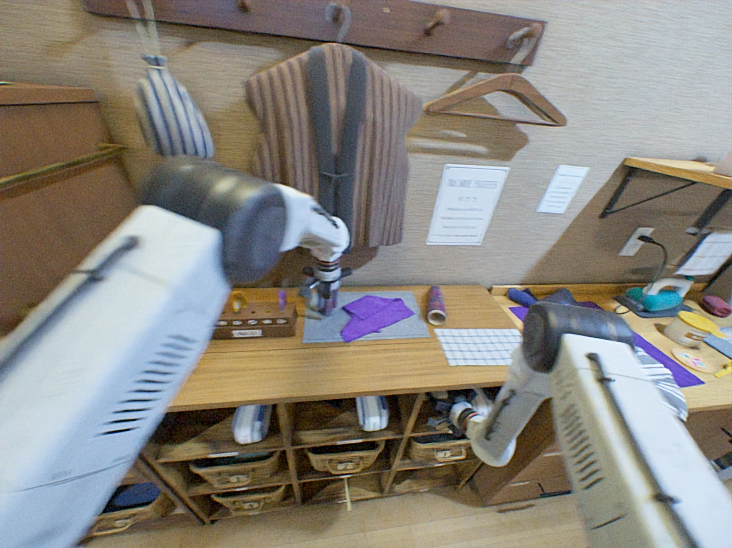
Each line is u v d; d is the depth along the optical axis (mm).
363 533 1066
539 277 1055
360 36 554
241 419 735
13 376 155
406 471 1190
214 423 789
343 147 605
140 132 616
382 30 553
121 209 633
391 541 1053
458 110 674
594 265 1055
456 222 860
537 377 404
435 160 739
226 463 885
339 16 517
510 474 956
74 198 513
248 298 851
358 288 940
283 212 264
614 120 737
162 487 799
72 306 175
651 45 645
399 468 963
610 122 739
